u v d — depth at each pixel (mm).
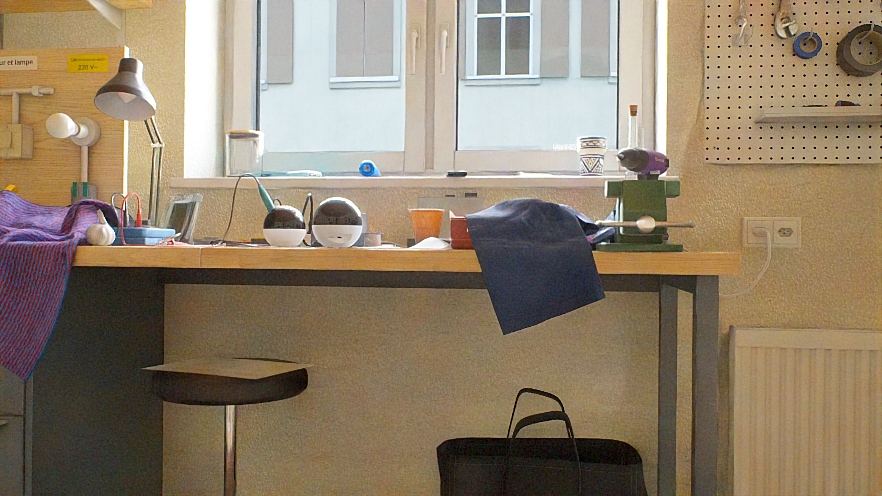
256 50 2478
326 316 2164
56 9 2245
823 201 1979
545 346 2078
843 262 1972
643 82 2292
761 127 1980
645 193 1386
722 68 1994
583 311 2064
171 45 2233
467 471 1731
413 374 2128
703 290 1437
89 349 1837
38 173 2036
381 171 2383
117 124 2005
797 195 1988
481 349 2102
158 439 2158
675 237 2031
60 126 1880
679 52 2031
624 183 1396
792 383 1894
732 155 1990
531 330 2083
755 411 1910
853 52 1949
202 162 2338
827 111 1865
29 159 2040
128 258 1567
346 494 2154
